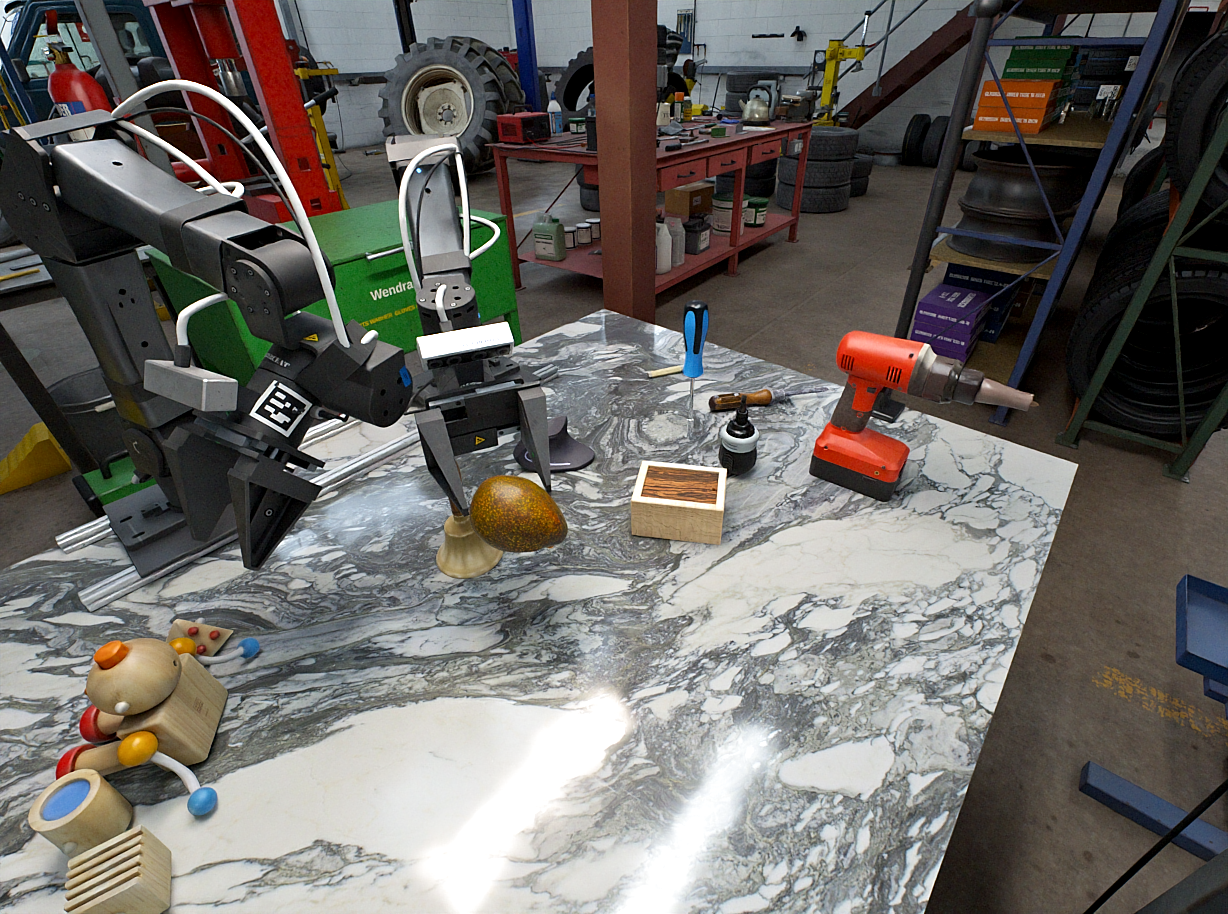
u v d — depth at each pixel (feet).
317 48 30.050
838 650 1.919
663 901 1.348
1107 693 4.484
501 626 2.017
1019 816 3.768
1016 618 2.013
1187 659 3.333
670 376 3.551
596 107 4.101
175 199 1.536
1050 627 5.011
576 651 1.930
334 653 1.927
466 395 1.880
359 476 2.746
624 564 2.258
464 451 1.983
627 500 2.580
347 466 2.714
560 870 1.403
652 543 2.353
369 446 2.957
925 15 24.280
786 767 1.603
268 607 2.091
